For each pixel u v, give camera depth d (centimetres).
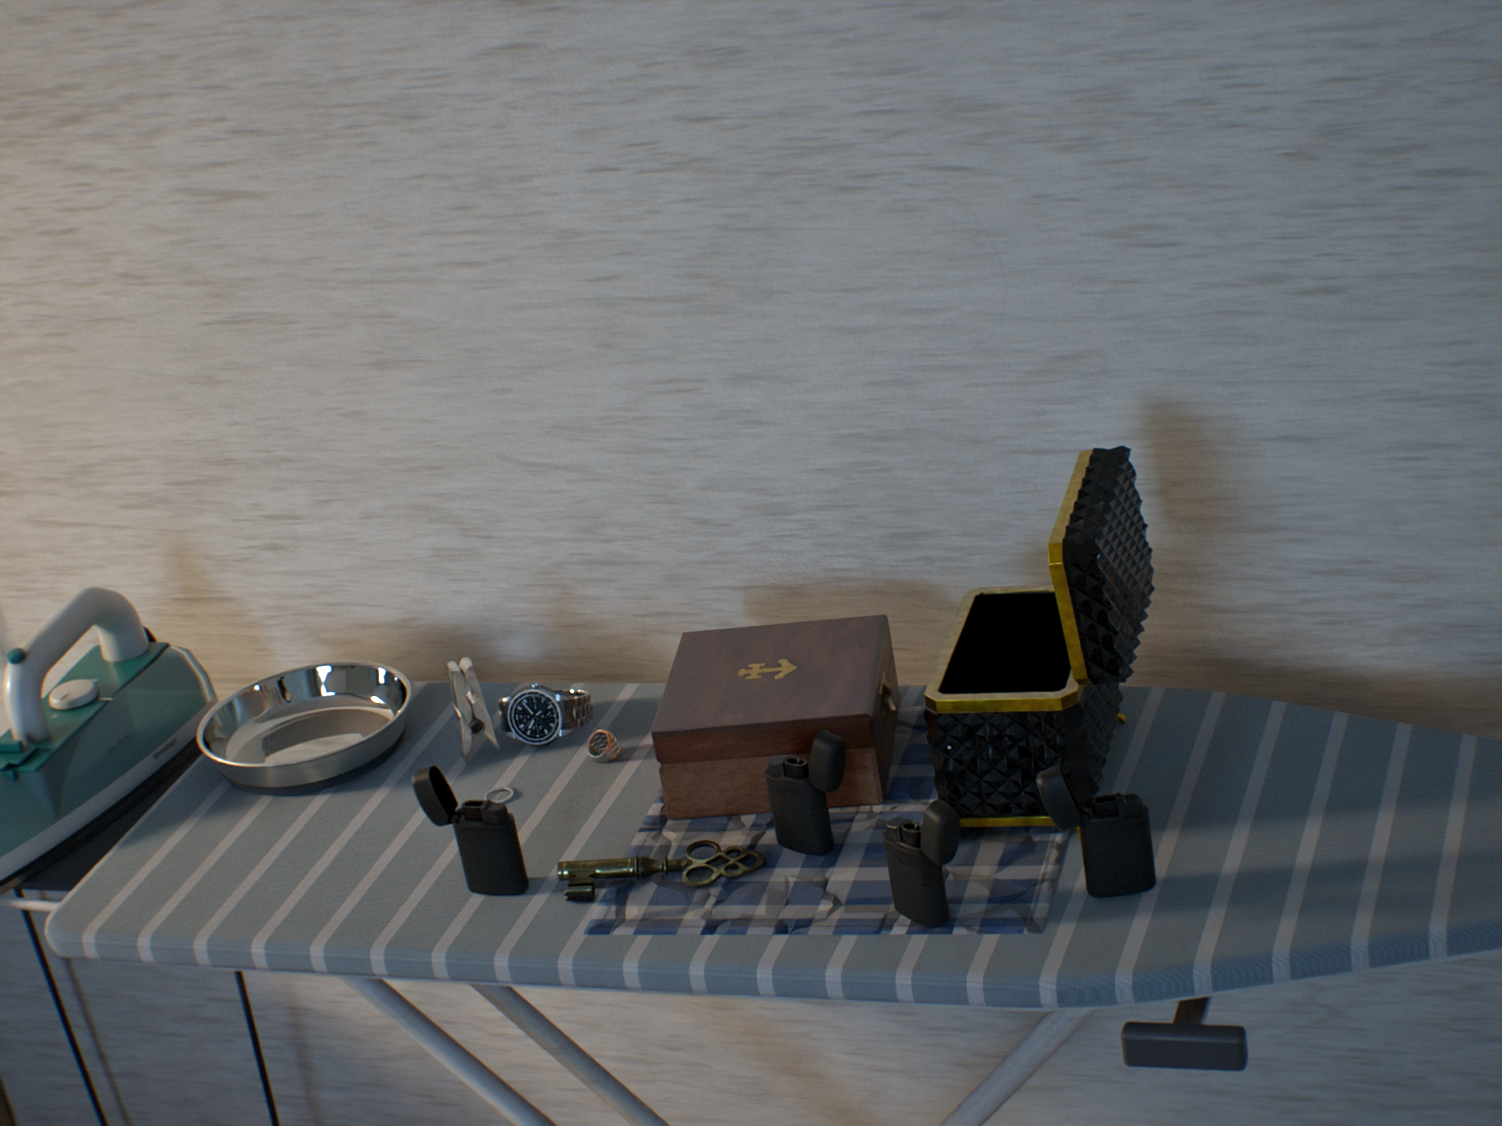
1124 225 183.9
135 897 187.6
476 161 196.5
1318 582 191.3
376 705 208.5
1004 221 186.4
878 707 185.0
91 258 210.4
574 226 196.5
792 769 176.7
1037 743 172.7
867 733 181.3
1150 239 183.8
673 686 188.7
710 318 196.5
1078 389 190.3
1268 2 174.1
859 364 194.6
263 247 205.2
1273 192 179.7
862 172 187.9
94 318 212.9
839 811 183.6
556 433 204.7
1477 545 186.4
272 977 238.6
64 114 205.3
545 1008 230.5
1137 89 179.3
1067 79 180.5
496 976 174.0
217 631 223.1
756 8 184.8
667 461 202.9
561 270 198.4
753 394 198.2
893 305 191.7
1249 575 192.7
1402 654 191.8
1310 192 178.9
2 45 204.2
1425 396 182.8
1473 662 190.4
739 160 190.3
